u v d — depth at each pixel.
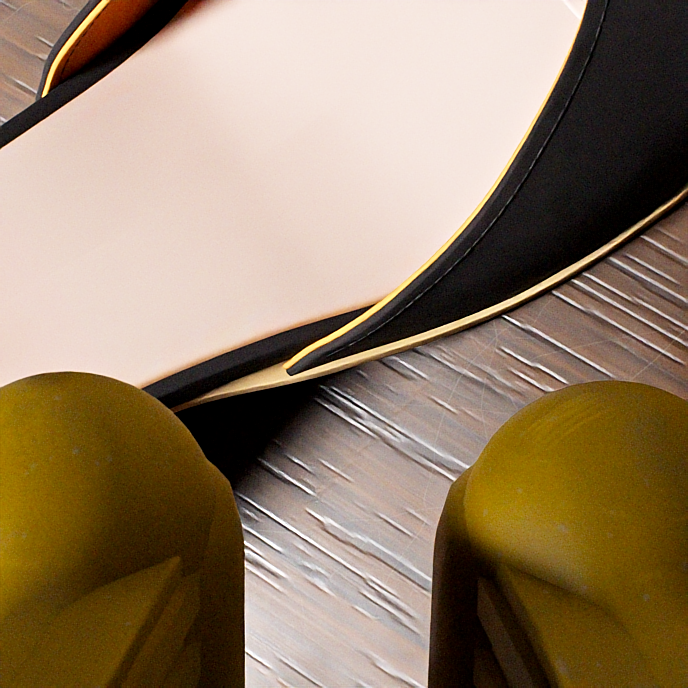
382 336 0.252
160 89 0.265
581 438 0.114
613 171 0.239
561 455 0.114
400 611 0.268
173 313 0.247
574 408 0.116
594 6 0.228
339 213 0.256
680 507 0.112
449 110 0.259
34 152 0.256
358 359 0.257
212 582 0.118
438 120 0.259
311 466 0.274
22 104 0.294
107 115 0.261
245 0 0.268
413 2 0.263
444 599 0.121
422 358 0.270
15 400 0.116
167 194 0.256
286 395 0.276
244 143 0.261
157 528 0.114
